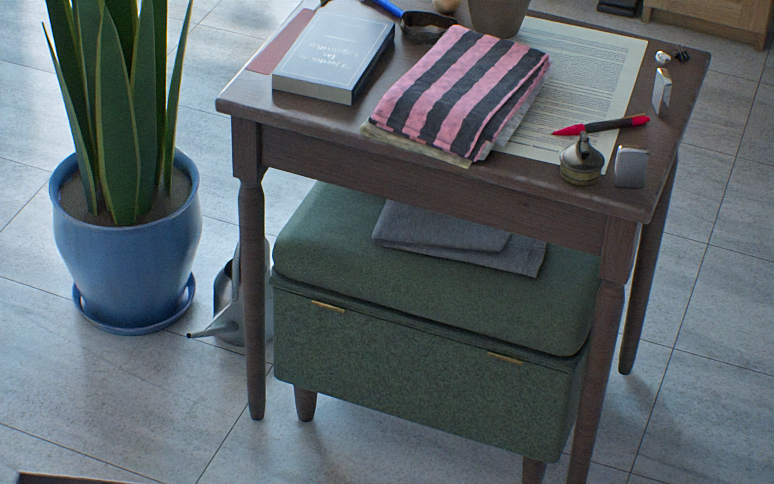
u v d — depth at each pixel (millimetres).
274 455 2185
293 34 1986
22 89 2942
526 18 2042
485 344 1953
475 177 1771
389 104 1795
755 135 2897
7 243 2554
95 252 2241
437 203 1852
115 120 2092
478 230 2016
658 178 1754
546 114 1853
